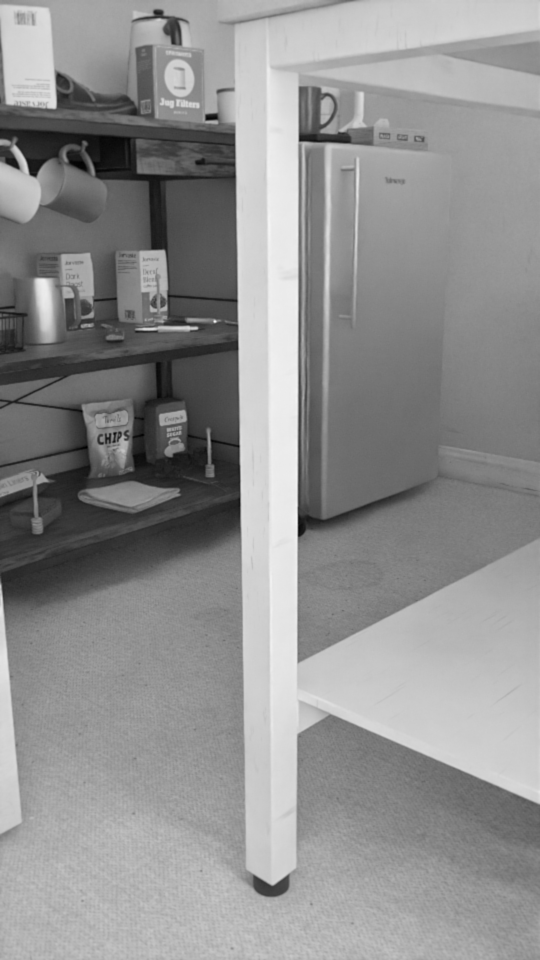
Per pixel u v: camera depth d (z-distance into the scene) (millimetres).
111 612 1723
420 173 2138
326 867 1044
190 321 2062
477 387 2499
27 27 1494
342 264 1987
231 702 1401
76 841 1090
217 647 1580
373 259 2064
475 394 2507
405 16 679
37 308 1704
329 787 1190
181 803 1160
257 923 962
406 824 1117
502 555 2001
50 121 1494
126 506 1835
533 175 2278
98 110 1718
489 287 2416
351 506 2167
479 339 2466
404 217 2122
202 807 1151
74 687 1448
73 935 947
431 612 1140
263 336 836
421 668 999
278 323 837
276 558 894
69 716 1364
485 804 1154
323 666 1005
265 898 997
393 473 2273
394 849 1073
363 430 2149
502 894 1000
